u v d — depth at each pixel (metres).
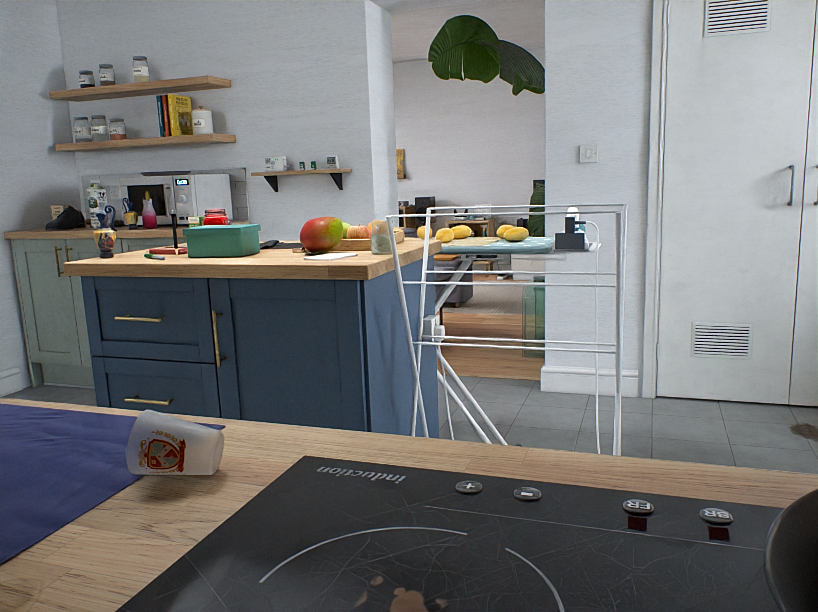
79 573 0.397
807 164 3.025
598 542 0.399
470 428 3.118
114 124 4.200
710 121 3.119
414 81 7.789
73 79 4.237
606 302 3.424
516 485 0.476
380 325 1.933
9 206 3.912
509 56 4.260
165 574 0.384
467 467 0.520
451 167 7.835
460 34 4.005
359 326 1.822
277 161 3.785
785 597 0.274
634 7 3.133
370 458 0.544
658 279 3.322
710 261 3.231
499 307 5.841
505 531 0.415
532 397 3.512
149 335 2.070
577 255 3.428
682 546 0.391
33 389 4.003
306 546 0.407
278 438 0.594
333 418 1.911
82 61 4.190
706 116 3.121
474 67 4.246
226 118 3.936
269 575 0.379
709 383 3.336
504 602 0.347
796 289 3.142
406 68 7.791
